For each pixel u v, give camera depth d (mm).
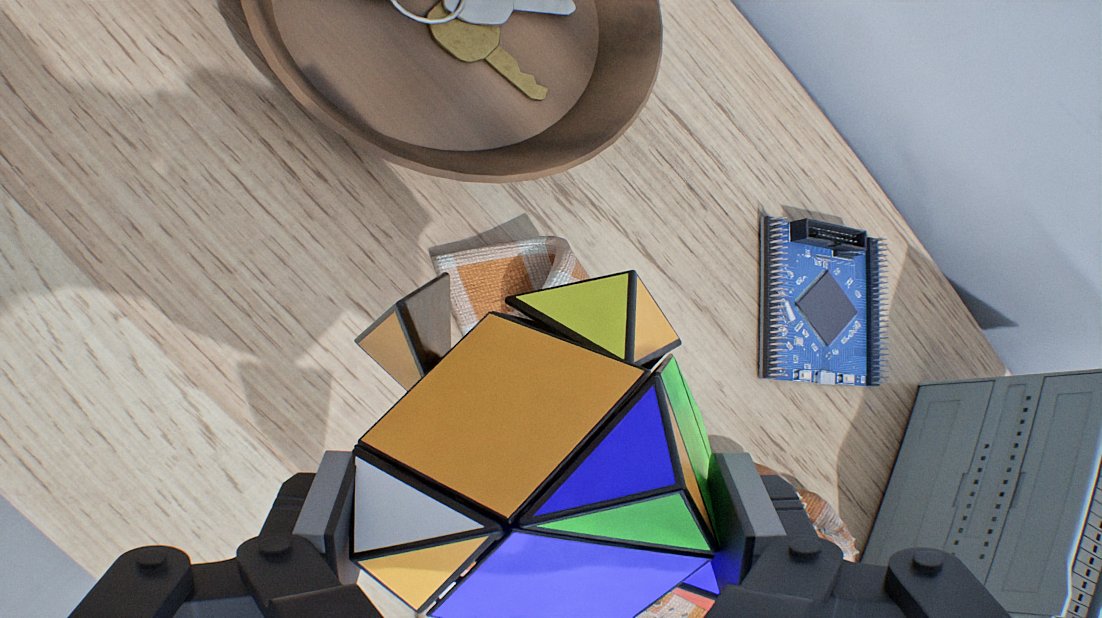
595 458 175
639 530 174
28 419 261
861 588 155
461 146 334
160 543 275
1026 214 421
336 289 313
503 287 335
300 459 300
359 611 133
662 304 373
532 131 348
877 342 420
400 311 193
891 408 428
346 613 133
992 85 383
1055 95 367
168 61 294
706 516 181
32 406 262
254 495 291
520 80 346
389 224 325
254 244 302
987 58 375
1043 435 368
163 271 287
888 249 440
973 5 360
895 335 435
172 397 283
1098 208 392
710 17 405
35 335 265
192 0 299
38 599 942
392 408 198
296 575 150
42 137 272
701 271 384
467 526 173
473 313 330
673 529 175
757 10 429
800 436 399
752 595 138
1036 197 410
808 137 423
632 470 171
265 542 156
